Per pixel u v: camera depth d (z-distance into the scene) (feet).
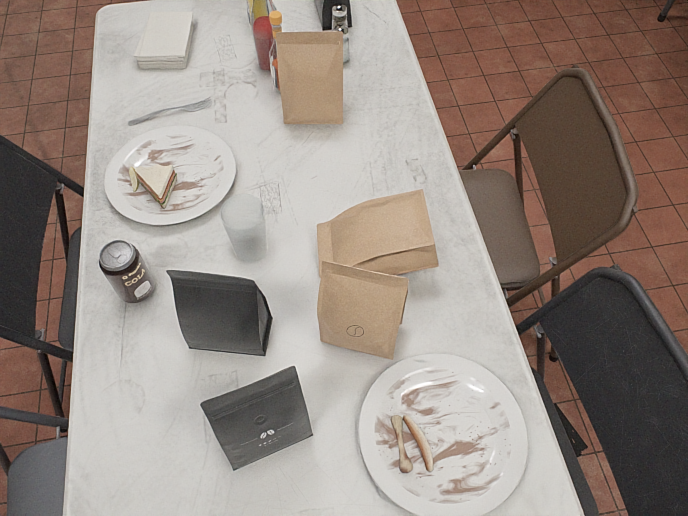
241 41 4.770
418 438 3.033
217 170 4.004
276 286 3.575
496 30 8.623
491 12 8.844
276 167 4.070
